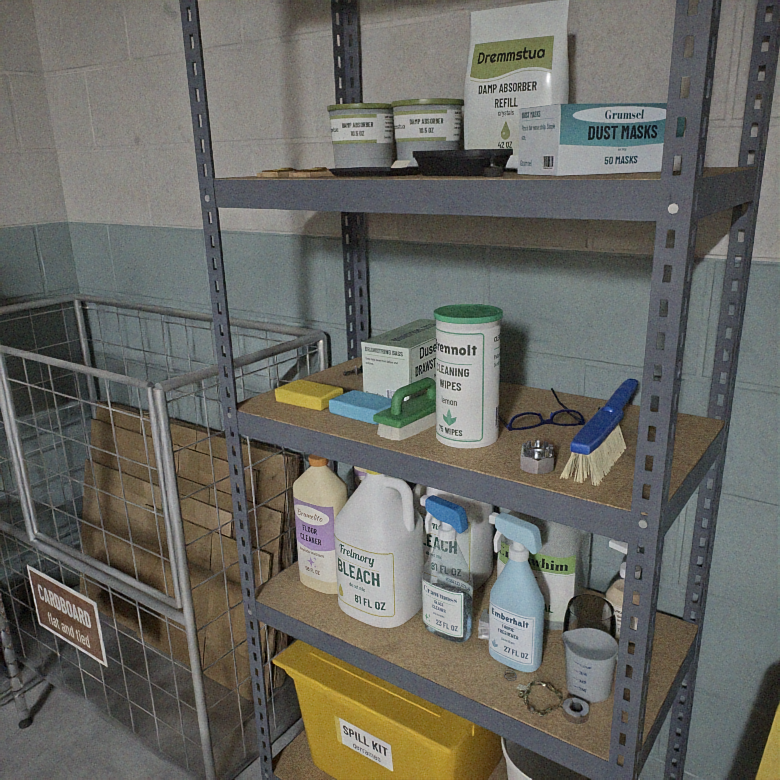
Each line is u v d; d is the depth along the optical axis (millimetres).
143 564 2063
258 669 1482
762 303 1133
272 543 1788
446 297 1467
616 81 1168
